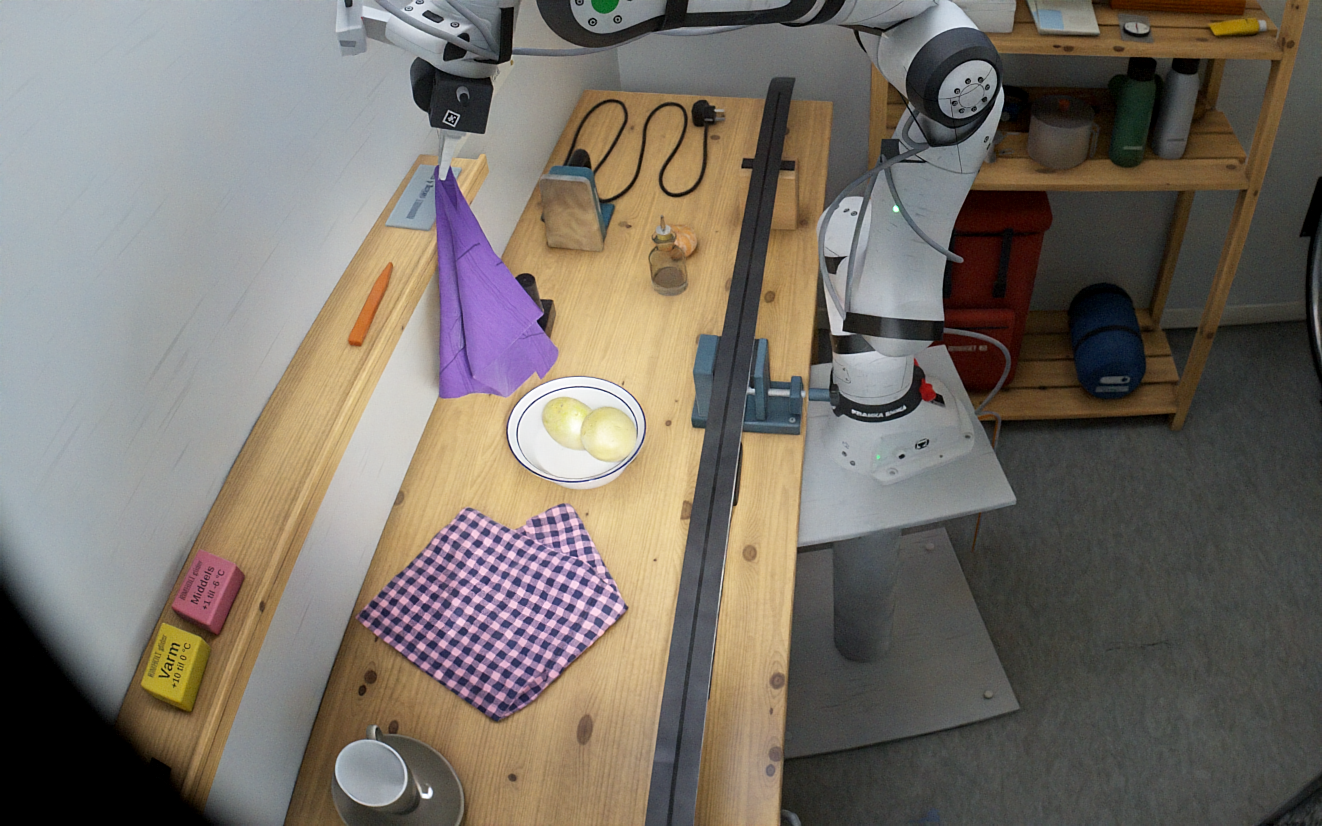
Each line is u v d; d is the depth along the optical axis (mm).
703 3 806
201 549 545
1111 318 2224
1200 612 1692
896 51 1012
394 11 714
